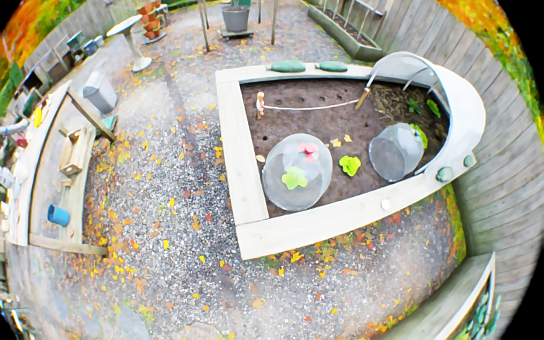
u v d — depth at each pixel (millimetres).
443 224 1149
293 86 1131
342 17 2307
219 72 1054
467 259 874
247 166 797
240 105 937
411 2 941
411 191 761
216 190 1269
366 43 1923
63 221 782
